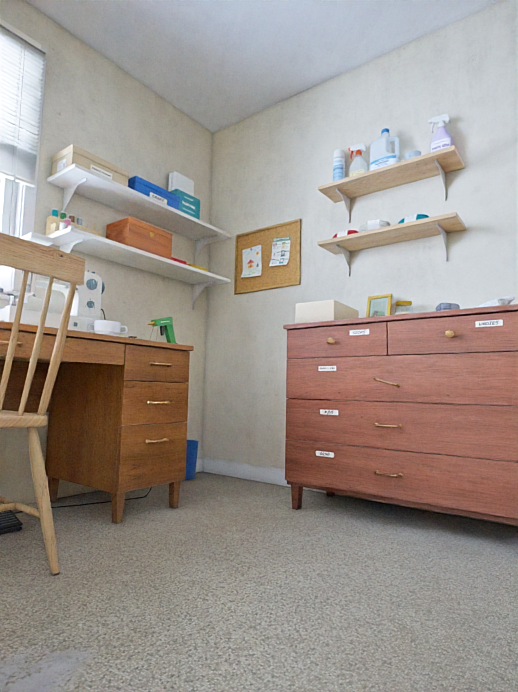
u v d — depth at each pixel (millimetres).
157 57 2428
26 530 1625
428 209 2147
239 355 2791
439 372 1632
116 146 2467
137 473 1785
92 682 794
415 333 1699
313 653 897
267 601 1115
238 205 2914
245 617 1034
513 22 1991
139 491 2279
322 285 2470
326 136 2544
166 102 2784
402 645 932
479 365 1553
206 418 2913
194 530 1665
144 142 2628
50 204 2144
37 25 2131
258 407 2662
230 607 1080
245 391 2734
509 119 1964
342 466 1832
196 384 2889
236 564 1348
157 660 863
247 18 2162
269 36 2269
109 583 1199
